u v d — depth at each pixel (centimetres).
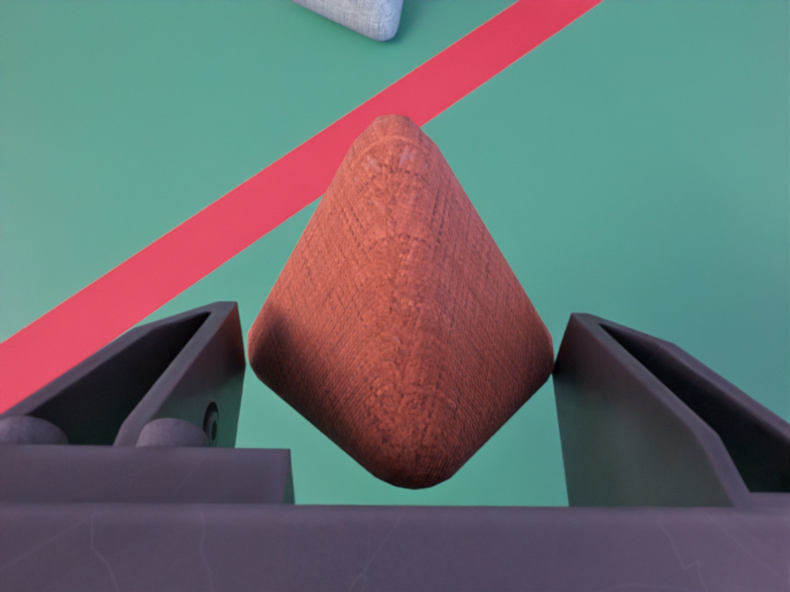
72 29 24.4
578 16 22.7
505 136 20.4
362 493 15.6
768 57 21.2
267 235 19.3
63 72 23.3
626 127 20.3
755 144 19.6
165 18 24.3
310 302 8.6
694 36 21.9
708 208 18.6
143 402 5.9
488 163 20.0
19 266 19.5
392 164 7.8
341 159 20.5
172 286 18.7
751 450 7.8
